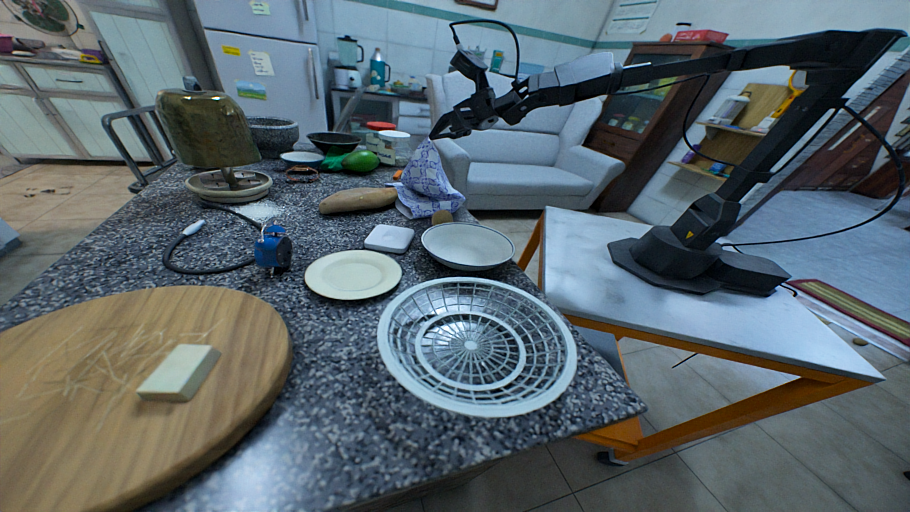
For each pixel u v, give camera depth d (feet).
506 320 1.263
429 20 8.075
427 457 0.788
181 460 0.639
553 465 2.935
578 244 2.136
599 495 2.768
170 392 0.705
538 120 8.031
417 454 0.791
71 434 0.654
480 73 1.546
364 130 8.732
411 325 1.173
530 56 9.445
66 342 0.834
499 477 2.791
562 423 0.912
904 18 4.578
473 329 1.196
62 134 6.716
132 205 1.673
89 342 0.842
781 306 1.777
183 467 0.639
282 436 0.788
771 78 5.995
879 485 3.161
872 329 5.584
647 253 1.893
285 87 6.708
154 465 0.626
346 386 0.927
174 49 6.284
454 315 1.216
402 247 1.570
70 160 7.517
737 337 1.488
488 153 8.021
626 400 1.007
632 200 8.991
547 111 7.962
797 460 3.281
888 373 4.630
